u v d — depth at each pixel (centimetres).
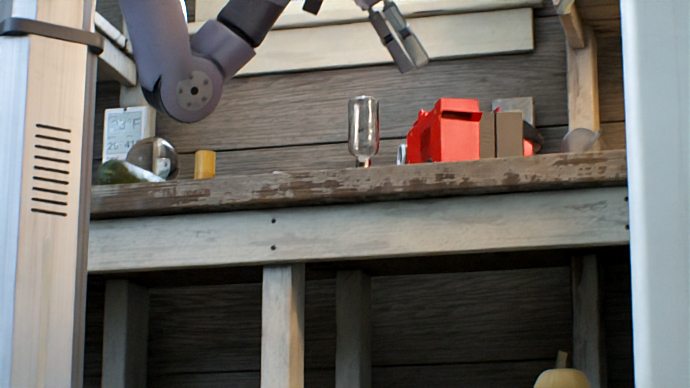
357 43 270.0
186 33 228.8
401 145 241.3
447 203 211.9
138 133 265.2
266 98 273.5
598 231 205.9
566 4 216.8
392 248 212.3
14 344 166.4
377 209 214.1
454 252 210.8
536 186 207.5
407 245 211.9
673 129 101.5
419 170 211.2
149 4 224.9
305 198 214.4
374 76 269.5
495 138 221.6
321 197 213.8
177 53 228.1
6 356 166.1
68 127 174.8
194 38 235.2
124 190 221.3
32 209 170.6
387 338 258.0
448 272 254.0
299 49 272.4
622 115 257.0
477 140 218.5
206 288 267.9
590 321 238.3
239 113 274.1
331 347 260.0
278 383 213.8
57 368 168.3
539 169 207.1
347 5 281.6
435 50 266.2
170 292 269.3
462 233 210.4
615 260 245.8
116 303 258.2
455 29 266.2
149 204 219.8
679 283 99.1
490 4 264.2
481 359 253.3
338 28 271.5
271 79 274.1
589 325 238.2
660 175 101.0
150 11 225.3
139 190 220.7
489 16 265.2
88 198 176.4
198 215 220.4
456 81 265.6
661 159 101.3
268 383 214.1
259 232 217.6
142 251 221.2
